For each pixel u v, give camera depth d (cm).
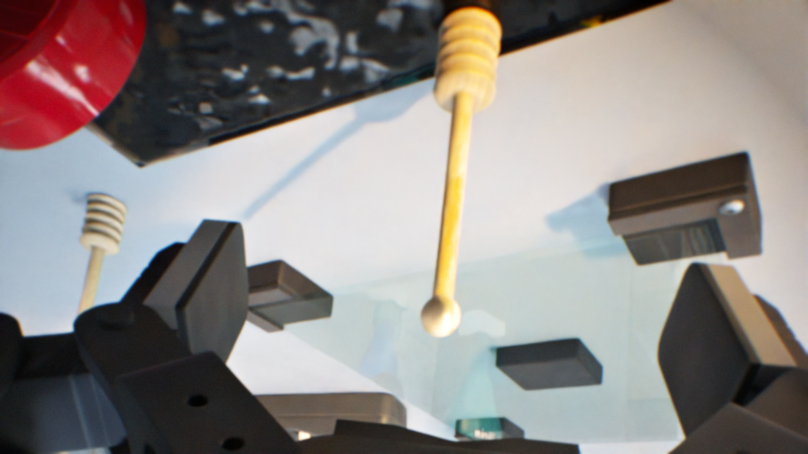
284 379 65.5
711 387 11.8
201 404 8.5
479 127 29.0
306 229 38.5
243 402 8.3
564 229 35.7
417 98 27.8
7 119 20.6
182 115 30.3
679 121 27.4
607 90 26.3
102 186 36.6
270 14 24.5
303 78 27.4
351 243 39.4
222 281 12.9
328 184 34.1
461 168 22.8
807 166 29.2
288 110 29.3
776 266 37.0
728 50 24.0
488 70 23.3
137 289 12.2
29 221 41.2
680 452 7.9
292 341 55.5
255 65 27.0
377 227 37.4
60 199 38.4
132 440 9.3
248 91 28.4
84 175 35.8
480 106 24.0
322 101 28.5
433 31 24.5
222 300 13.1
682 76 25.3
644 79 25.6
